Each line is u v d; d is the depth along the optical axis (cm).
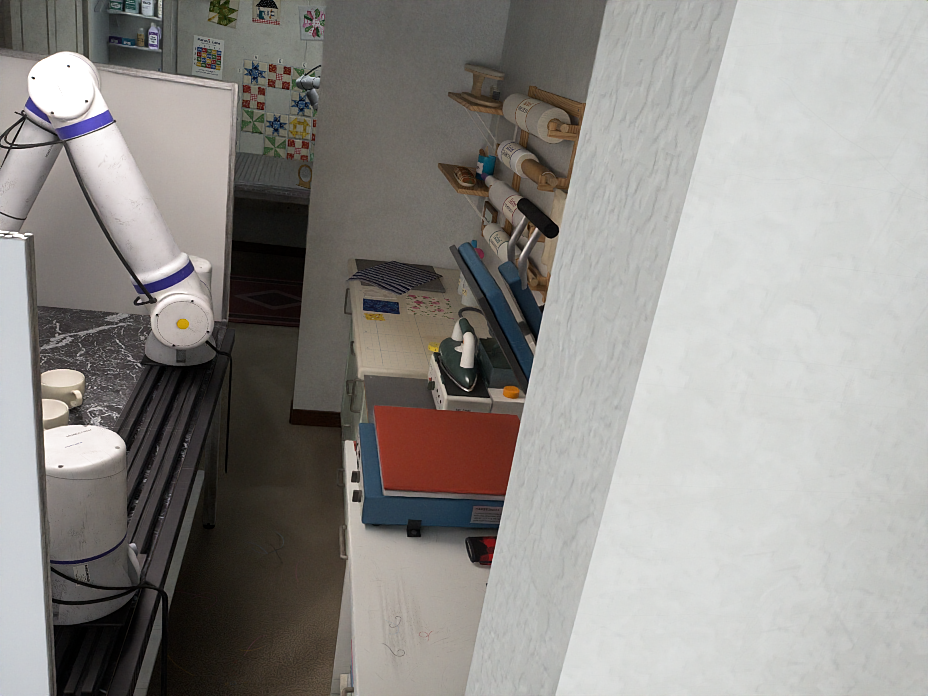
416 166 346.0
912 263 23.1
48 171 198.4
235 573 277.8
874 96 20.9
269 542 297.0
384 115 335.3
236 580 274.5
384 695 128.0
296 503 323.4
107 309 264.7
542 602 29.9
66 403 198.0
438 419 195.7
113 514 128.5
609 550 25.5
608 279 26.0
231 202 255.6
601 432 25.6
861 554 27.5
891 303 23.6
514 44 313.0
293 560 289.4
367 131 336.7
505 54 326.9
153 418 197.4
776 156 21.1
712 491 25.3
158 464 177.4
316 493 332.5
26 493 80.9
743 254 22.1
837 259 22.7
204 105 244.6
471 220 359.8
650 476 24.6
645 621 27.1
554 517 29.3
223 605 262.2
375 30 321.5
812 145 21.2
